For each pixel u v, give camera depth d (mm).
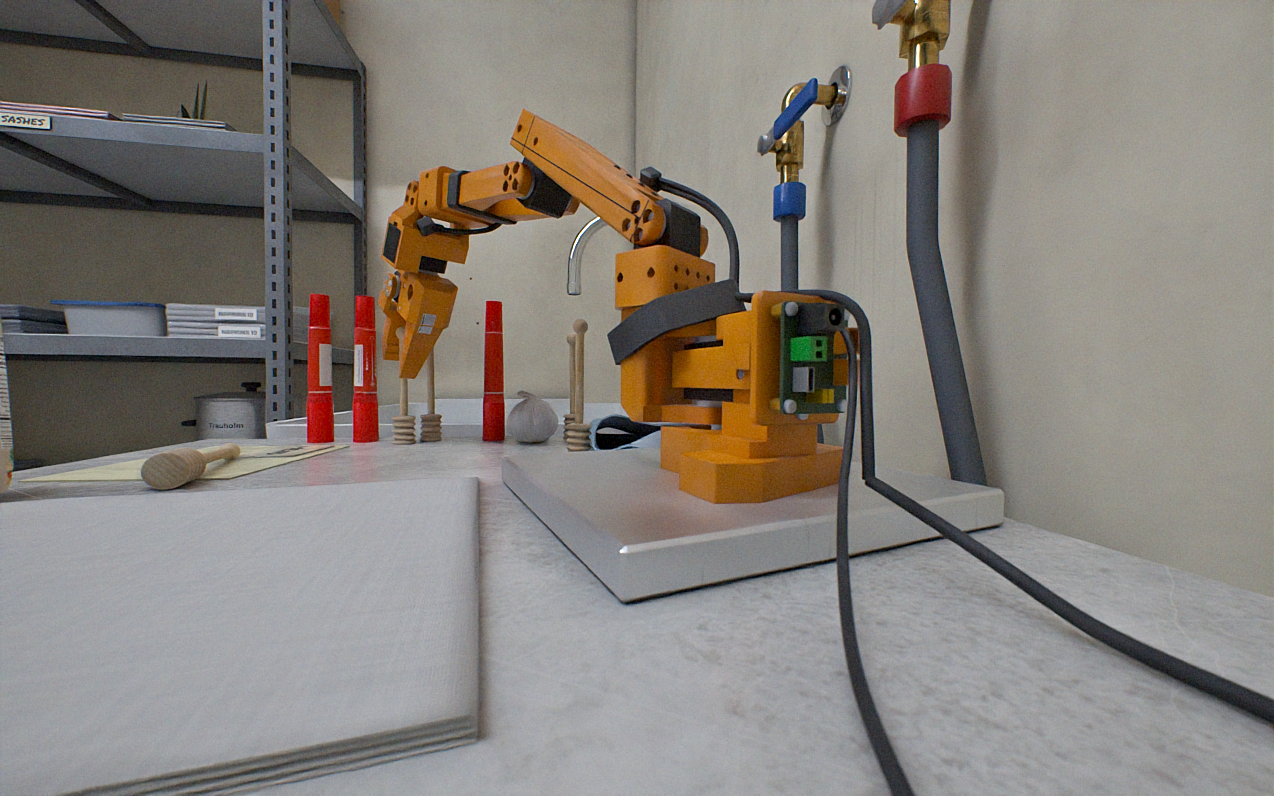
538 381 1691
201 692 86
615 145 1719
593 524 155
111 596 126
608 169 267
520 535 193
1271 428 195
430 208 378
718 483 181
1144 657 104
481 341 1653
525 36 1655
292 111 1532
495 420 492
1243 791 74
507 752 80
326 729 78
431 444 462
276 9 1077
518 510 230
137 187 1370
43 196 1415
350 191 1568
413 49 1592
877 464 432
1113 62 251
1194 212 219
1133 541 241
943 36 303
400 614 116
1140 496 239
